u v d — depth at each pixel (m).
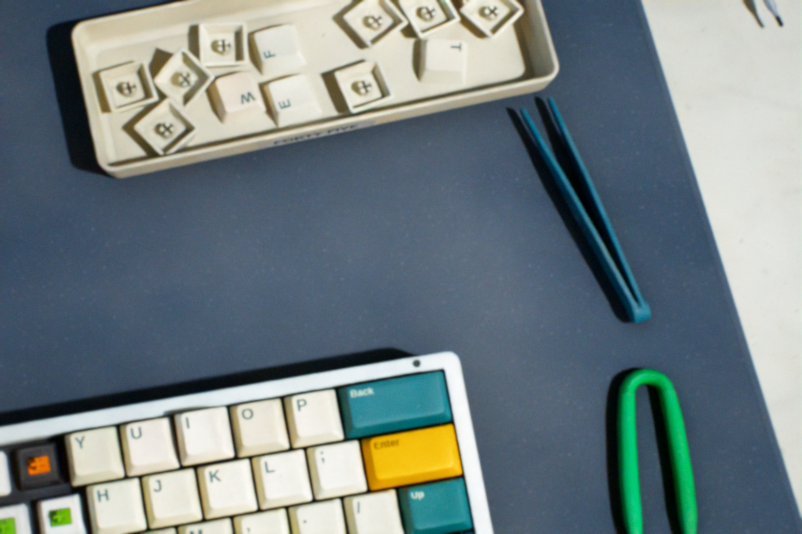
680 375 0.703
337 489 0.658
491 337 0.706
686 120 0.738
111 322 0.704
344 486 0.657
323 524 0.653
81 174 0.722
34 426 0.663
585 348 0.705
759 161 0.733
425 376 0.666
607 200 0.724
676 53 0.746
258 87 0.731
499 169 0.726
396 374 0.672
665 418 0.693
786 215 0.727
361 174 0.724
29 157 0.723
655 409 0.699
